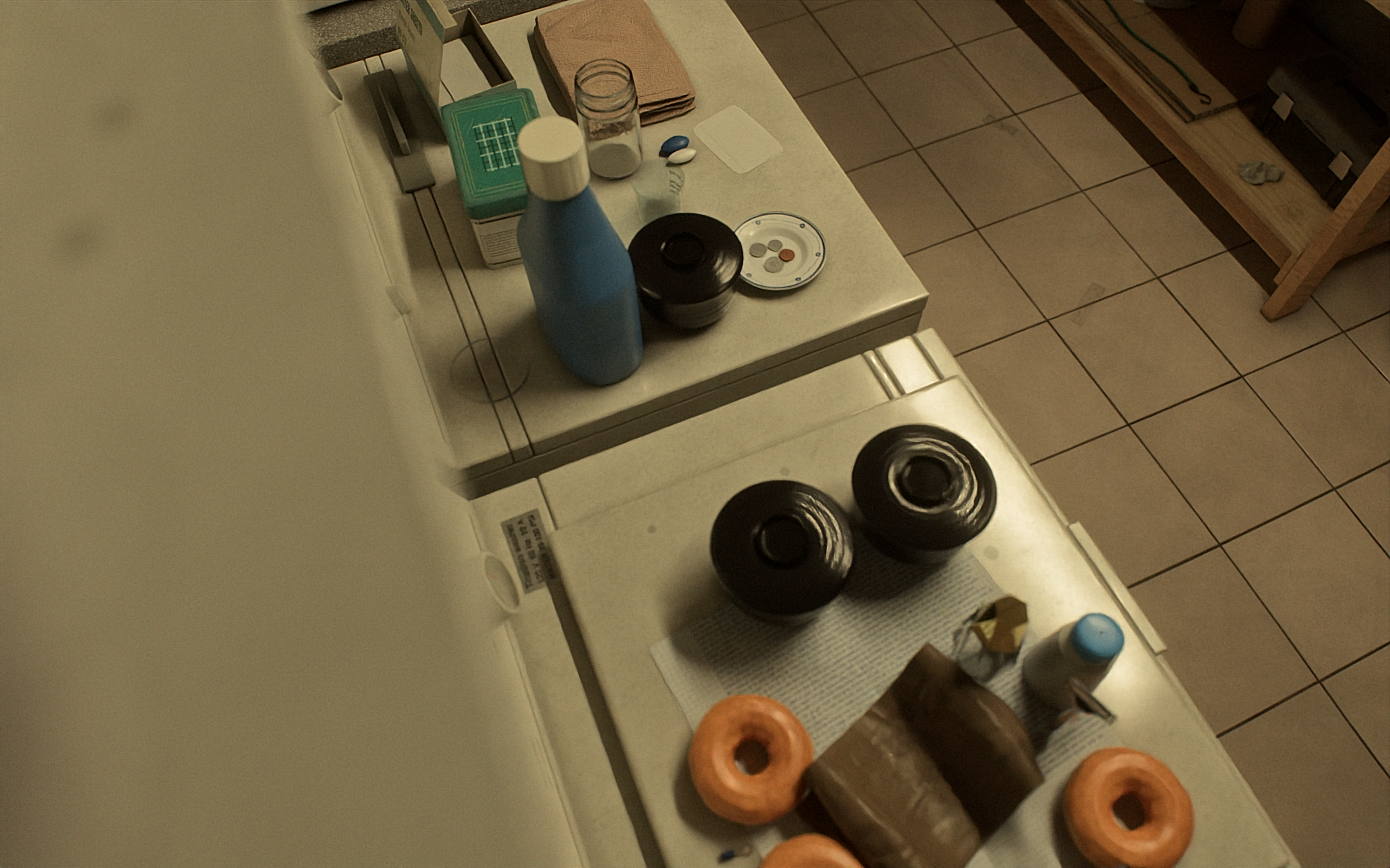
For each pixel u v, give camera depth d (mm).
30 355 163
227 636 136
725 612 857
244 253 173
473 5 1370
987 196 2380
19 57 205
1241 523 1909
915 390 978
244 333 164
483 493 1026
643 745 800
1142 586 1847
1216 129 2202
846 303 1066
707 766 755
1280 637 1787
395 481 148
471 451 979
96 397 158
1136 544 1892
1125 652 831
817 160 1181
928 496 821
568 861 128
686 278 986
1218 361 2110
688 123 1220
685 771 788
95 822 123
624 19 1277
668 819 770
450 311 1073
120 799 124
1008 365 2119
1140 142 2464
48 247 175
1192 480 1962
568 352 983
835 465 933
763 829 764
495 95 1099
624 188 1165
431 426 168
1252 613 1813
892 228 2335
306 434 153
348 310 166
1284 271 2065
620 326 940
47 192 183
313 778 126
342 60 1356
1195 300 2198
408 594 139
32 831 122
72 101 197
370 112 1244
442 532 143
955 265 2269
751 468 933
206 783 125
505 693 132
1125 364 2112
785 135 1205
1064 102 2546
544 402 1007
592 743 825
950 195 2387
